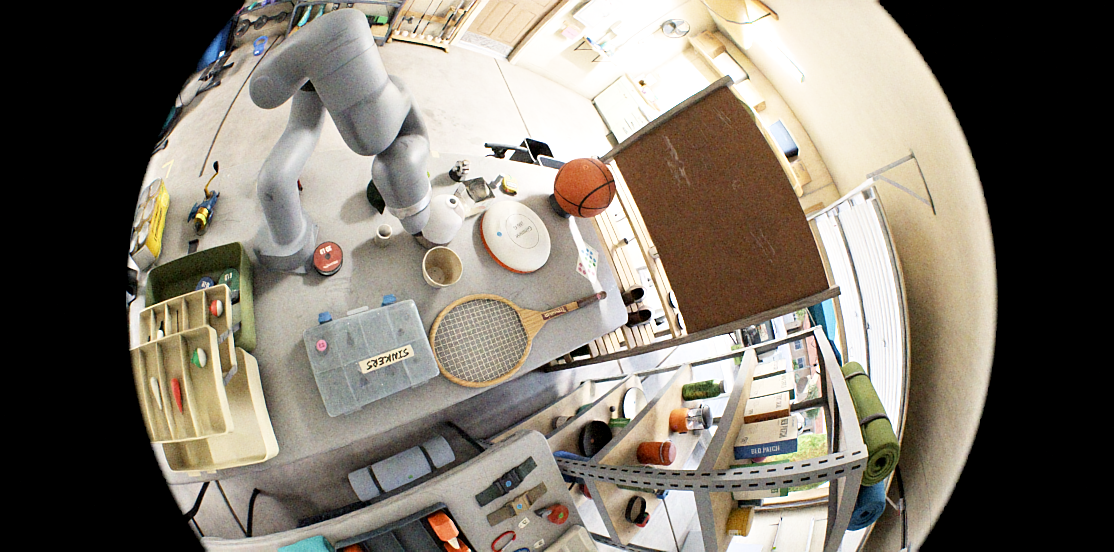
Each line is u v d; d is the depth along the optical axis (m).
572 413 1.607
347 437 0.392
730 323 0.902
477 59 2.273
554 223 1.023
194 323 0.136
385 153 0.272
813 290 0.670
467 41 2.176
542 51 2.648
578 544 0.635
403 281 0.586
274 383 0.312
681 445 1.054
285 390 0.327
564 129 2.908
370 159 0.582
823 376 0.833
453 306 0.643
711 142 0.812
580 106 3.555
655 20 2.262
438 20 1.610
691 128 0.846
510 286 0.799
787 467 0.335
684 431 0.991
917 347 0.799
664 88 3.418
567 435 1.106
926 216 0.441
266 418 0.249
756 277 0.818
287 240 0.333
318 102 0.221
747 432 0.622
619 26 2.316
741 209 0.806
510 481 0.586
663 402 1.041
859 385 0.419
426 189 0.353
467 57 2.166
